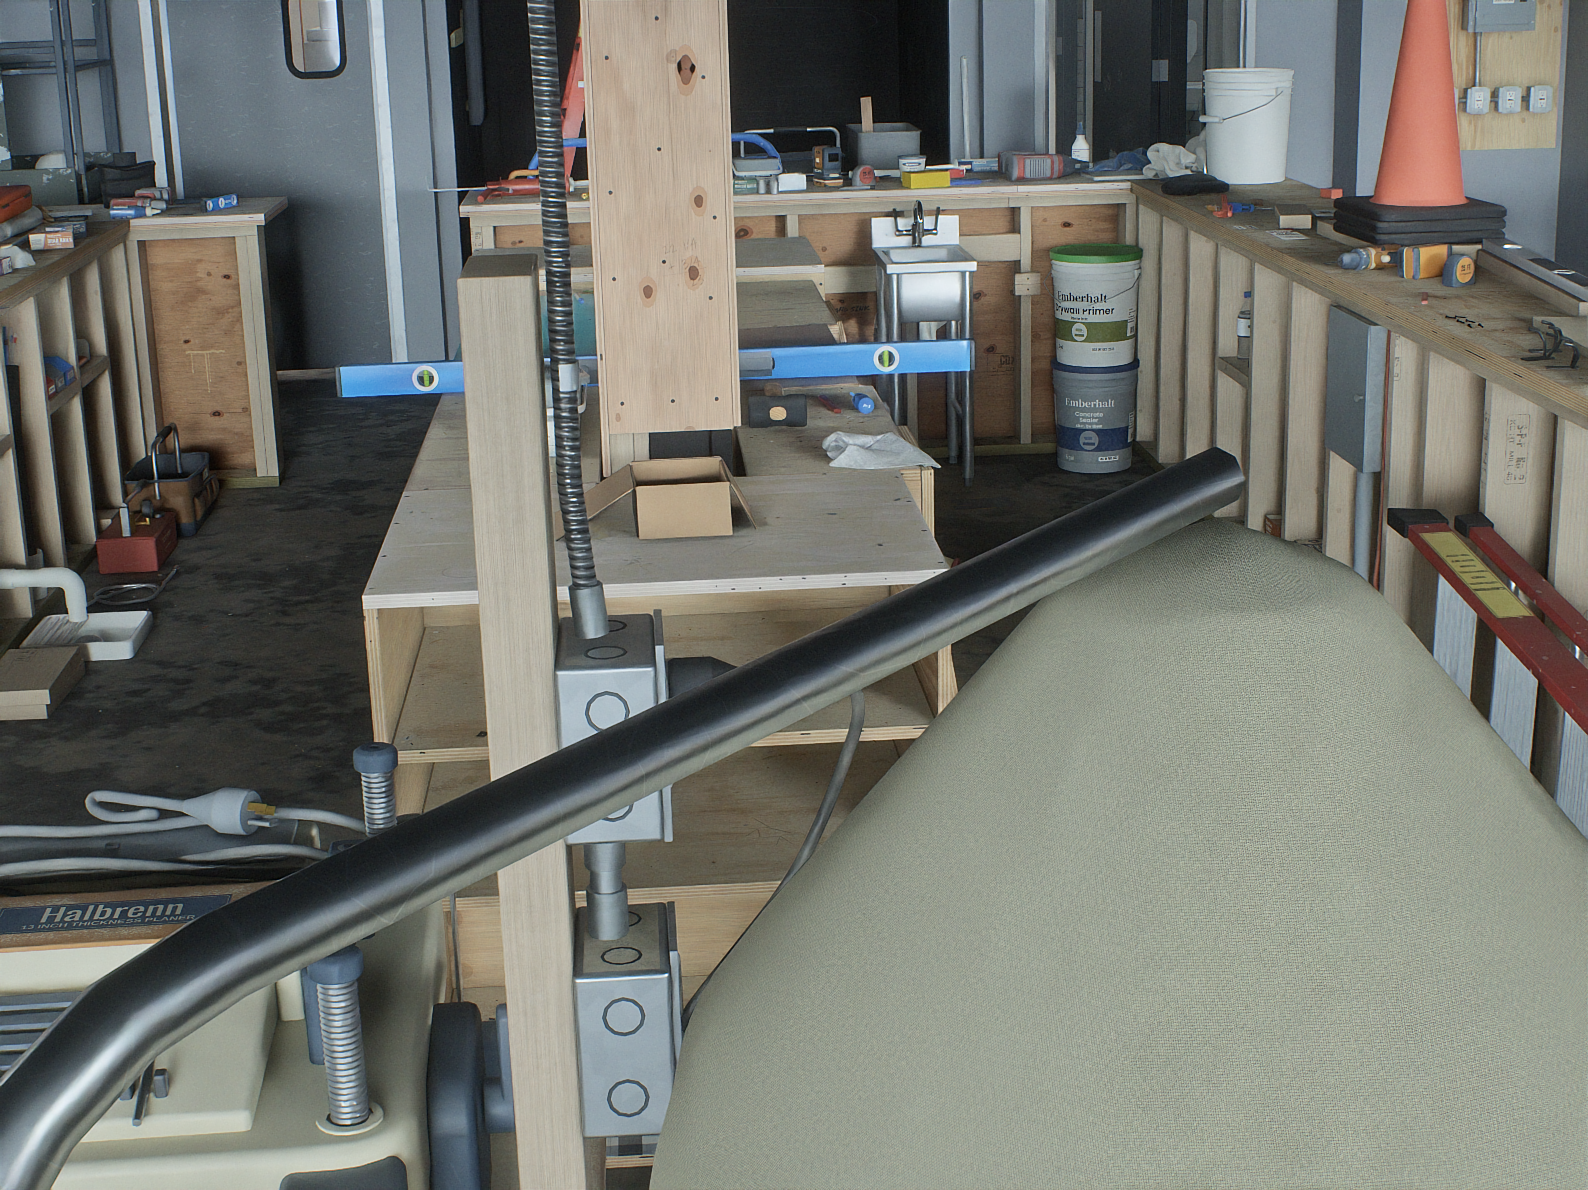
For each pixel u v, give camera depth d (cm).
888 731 307.4
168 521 701.7
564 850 124.1
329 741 532.6
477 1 1065.4
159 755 526.3
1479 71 959.3
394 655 315.0
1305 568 42.6
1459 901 39.6
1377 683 41.1
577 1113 128.6
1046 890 40.1
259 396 780.4
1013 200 780.0
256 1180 136.7
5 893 166.3
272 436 784.5
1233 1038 38.1
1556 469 431.7
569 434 121.6
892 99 1172.1
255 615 636.0
